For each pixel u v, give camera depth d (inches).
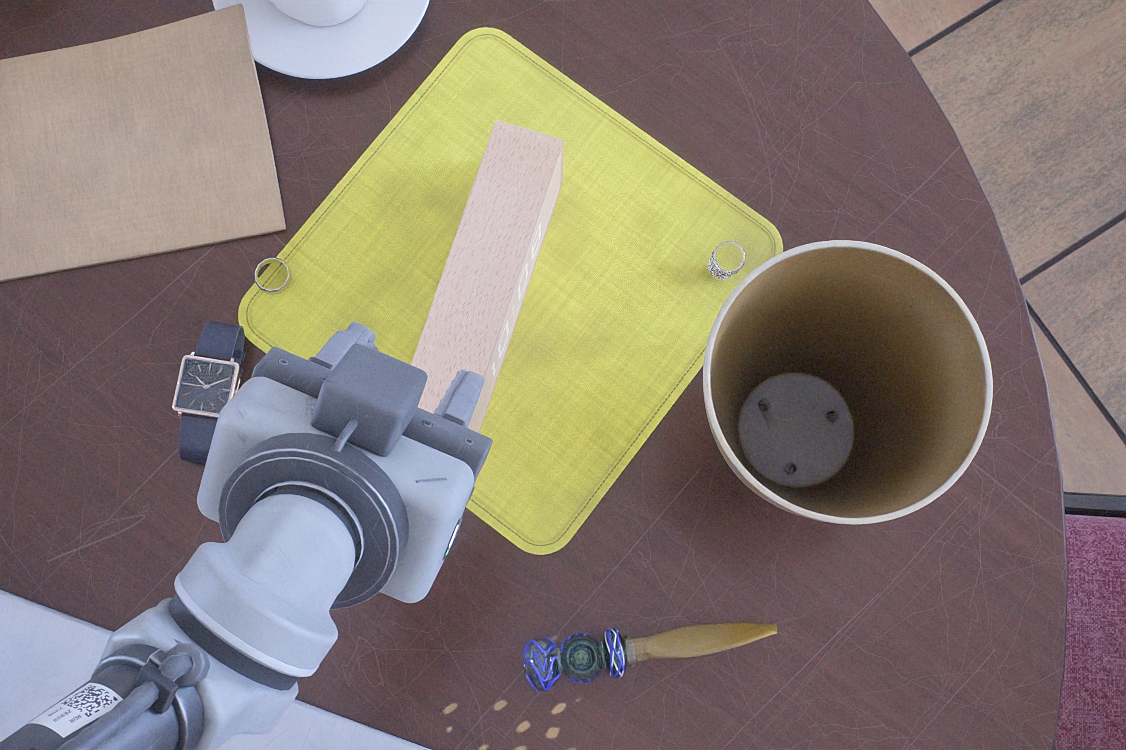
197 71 36.41
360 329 24.08
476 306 32.38
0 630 33.28
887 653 34.05
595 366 35.30
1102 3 69.79
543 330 35.48
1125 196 67.71
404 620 34.10
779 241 36.03
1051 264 67.06
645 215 36.14
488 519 34.48
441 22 37.35
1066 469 64.93
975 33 69.39
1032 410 35.33
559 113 36.69
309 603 18.73
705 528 34.64
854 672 33.95
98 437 34.96
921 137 36.81
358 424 20.69
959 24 69.57
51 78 36.73
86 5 37.35
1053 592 34.40
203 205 36.04
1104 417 65.46
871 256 29.97
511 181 33.01
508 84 36.85
